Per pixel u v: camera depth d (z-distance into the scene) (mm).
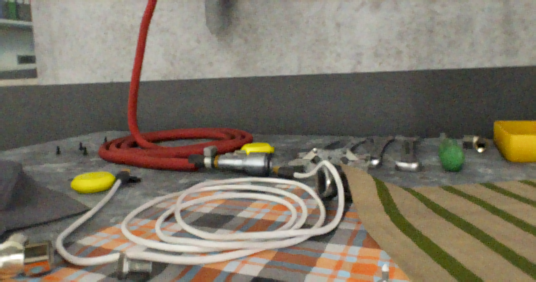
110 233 342
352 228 331
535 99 672
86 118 1076
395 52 750
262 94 867
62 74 1091
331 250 293
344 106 800
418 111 747
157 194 455
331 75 803
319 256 285
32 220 378
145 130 1003
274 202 406
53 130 1130
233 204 405
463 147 621
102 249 309
